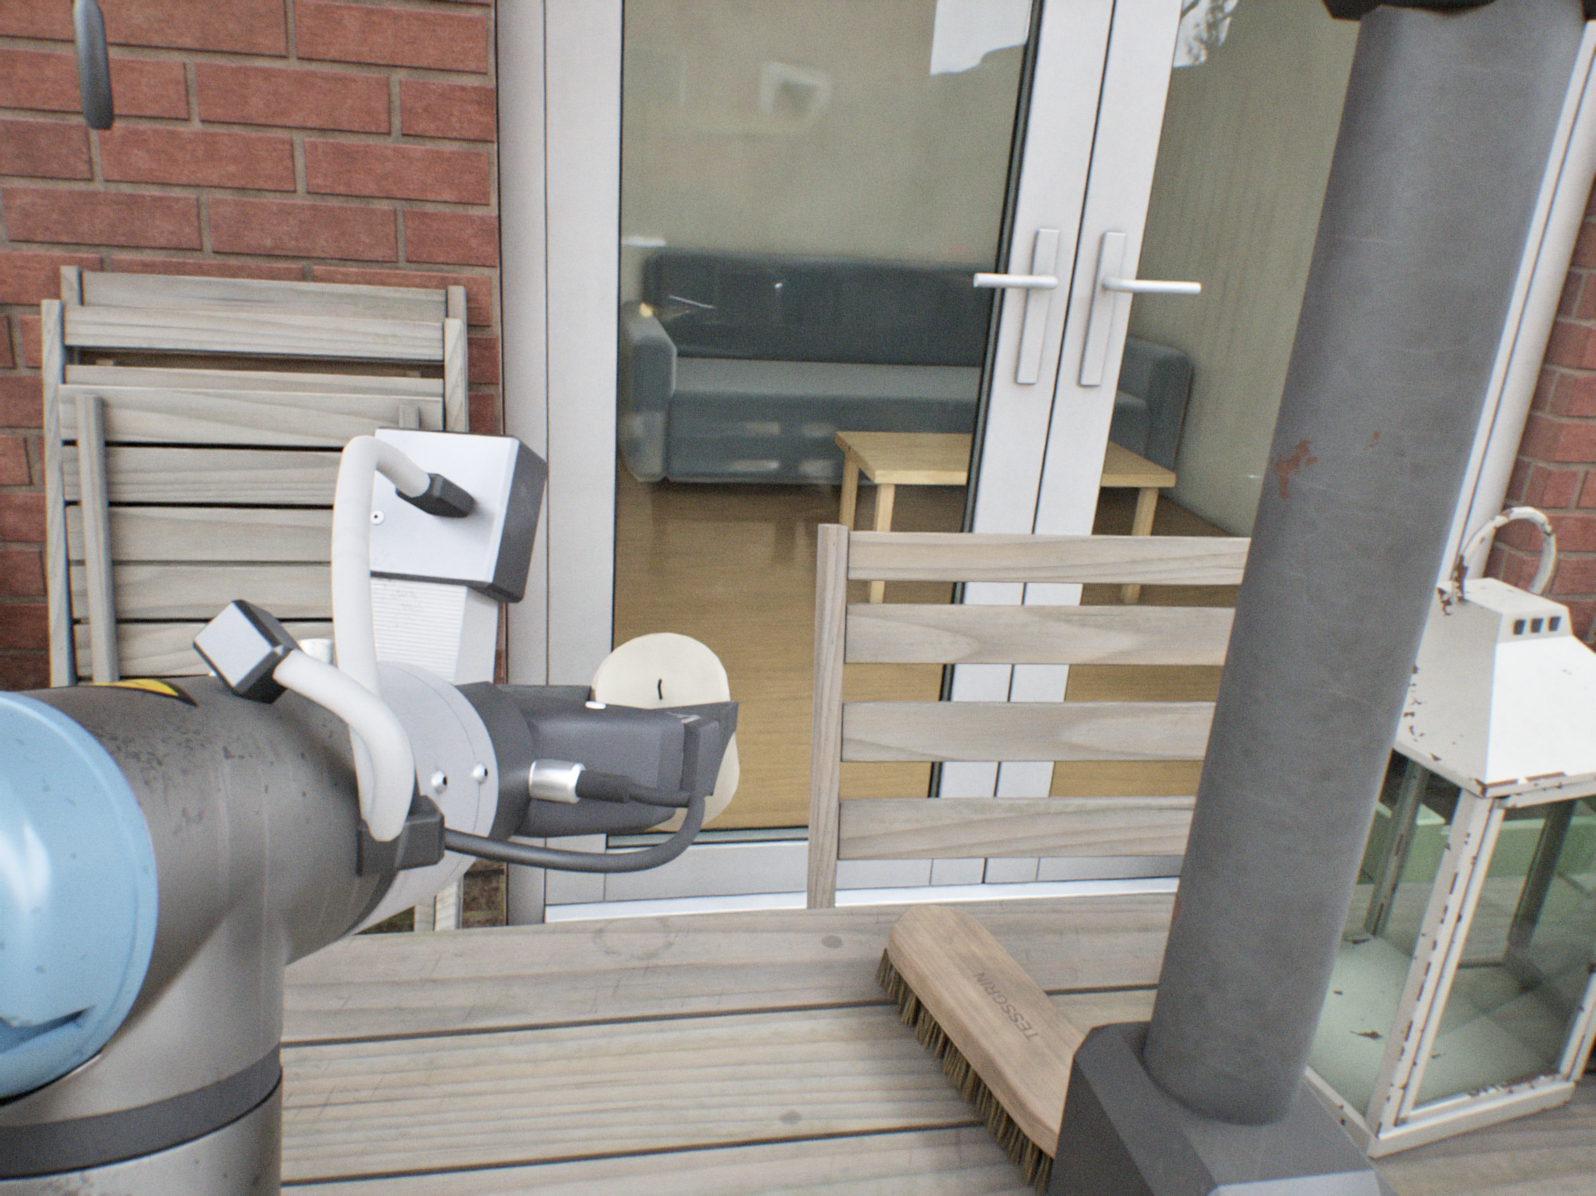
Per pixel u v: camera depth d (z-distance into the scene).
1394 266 0.227
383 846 0.240
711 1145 0.600
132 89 1.386
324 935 0.241
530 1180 0.568
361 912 0.253
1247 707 0.266
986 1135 0.612
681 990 0.701
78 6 1.158
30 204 1.408
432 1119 0.601
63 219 1.419
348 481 0.252
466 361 1.512
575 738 0.330
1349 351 0.236
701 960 0.728
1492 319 0.230
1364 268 0.231
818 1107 0.624
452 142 1.465
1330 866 0.268
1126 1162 0.296
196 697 0.221
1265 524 0.258
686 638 0.523
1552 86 0.216
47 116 1.383
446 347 1.427
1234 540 1.117
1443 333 0.228
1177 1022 0.296
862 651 1.075
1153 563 1.108
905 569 1.073
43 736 0.183
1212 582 1.118
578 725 0.331
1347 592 0.247
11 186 1.399
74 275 1.402
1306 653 0.254
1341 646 0.250
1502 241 0.224
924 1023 0.673
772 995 0.702
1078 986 0.731
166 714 0.209
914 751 1.092
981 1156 0.599
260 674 0.227
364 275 1.496
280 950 0.219
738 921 0.767
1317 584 0.249
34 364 1.467
